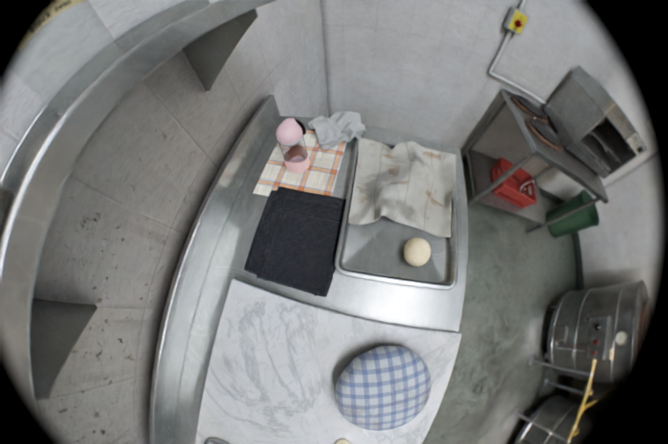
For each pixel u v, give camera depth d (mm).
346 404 240
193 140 348
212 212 429
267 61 491
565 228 905
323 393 297
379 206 428
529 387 627
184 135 320
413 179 431
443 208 439
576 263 898
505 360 811
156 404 231
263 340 350
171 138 290
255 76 470
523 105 587
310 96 970
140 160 238
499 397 688
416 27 637
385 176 480
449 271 378
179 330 348
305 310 369
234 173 480
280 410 284
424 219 440
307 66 796
